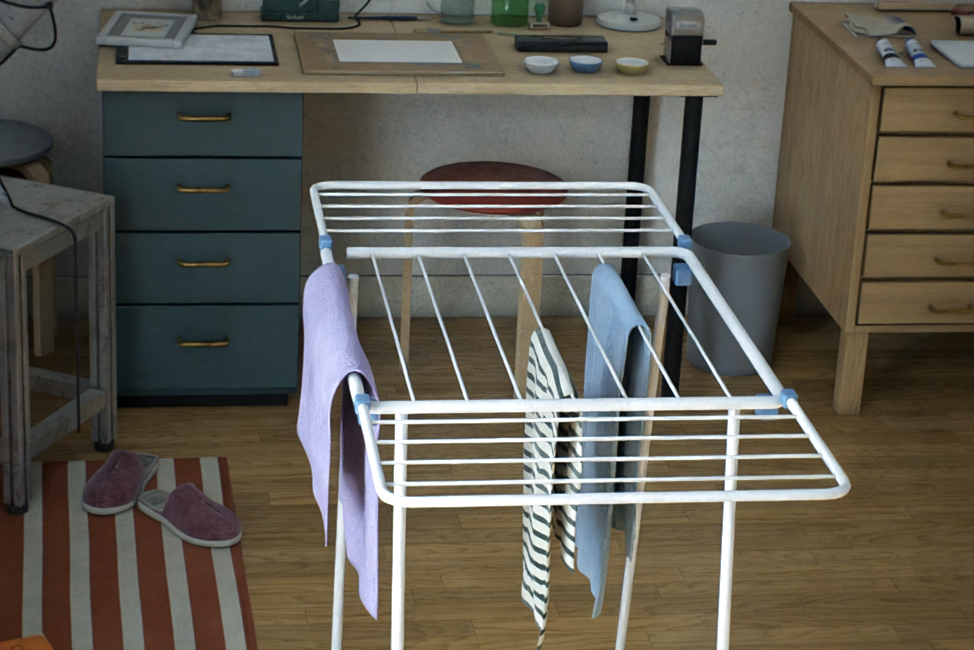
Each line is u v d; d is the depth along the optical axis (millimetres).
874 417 5026
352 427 2947
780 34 5342
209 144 4631
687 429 4910
